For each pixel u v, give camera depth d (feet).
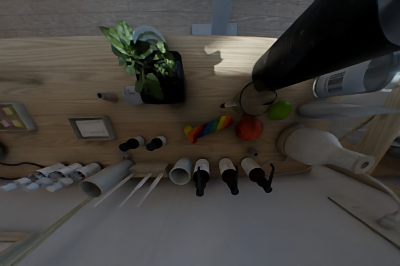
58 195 0.866
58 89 0.751
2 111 0.746
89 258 0.479
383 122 0.884
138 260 0.481
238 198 0.876
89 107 0.813
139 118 0.869
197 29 2.564
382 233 0.554
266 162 1.092
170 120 0.890
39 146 0.910
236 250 0.526
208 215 0.726
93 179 0.660
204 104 0.857
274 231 0.612
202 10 2.479
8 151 0.911
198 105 0.857
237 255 0.506
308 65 0.389
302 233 0.594
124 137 0.923
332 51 0.302
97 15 2.388
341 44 0.275
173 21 2.529
